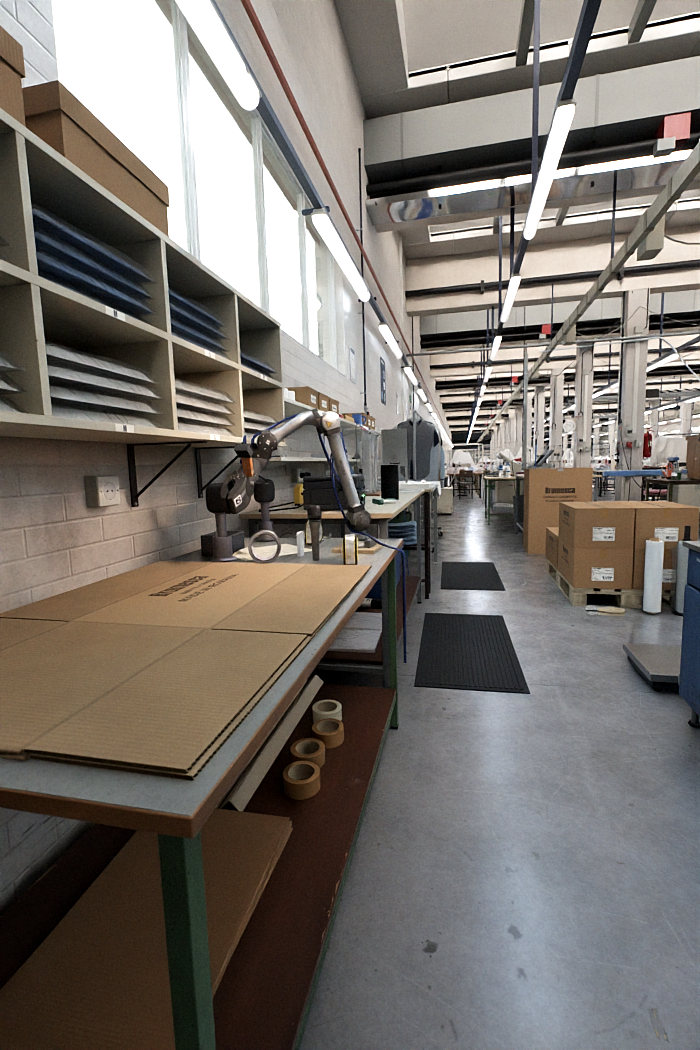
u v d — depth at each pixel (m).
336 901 1.046
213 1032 0.521
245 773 1.433
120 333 1.155
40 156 0.874
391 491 2.655
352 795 1.358
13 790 0.469
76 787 0.469
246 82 1.935
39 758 0.514
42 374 0.858
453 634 3.088
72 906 1.034
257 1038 0.786
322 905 1.020
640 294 8.301
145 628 0.899
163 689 0.646
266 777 1.447
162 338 1.209
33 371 0.856
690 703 1.905
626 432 8.551
